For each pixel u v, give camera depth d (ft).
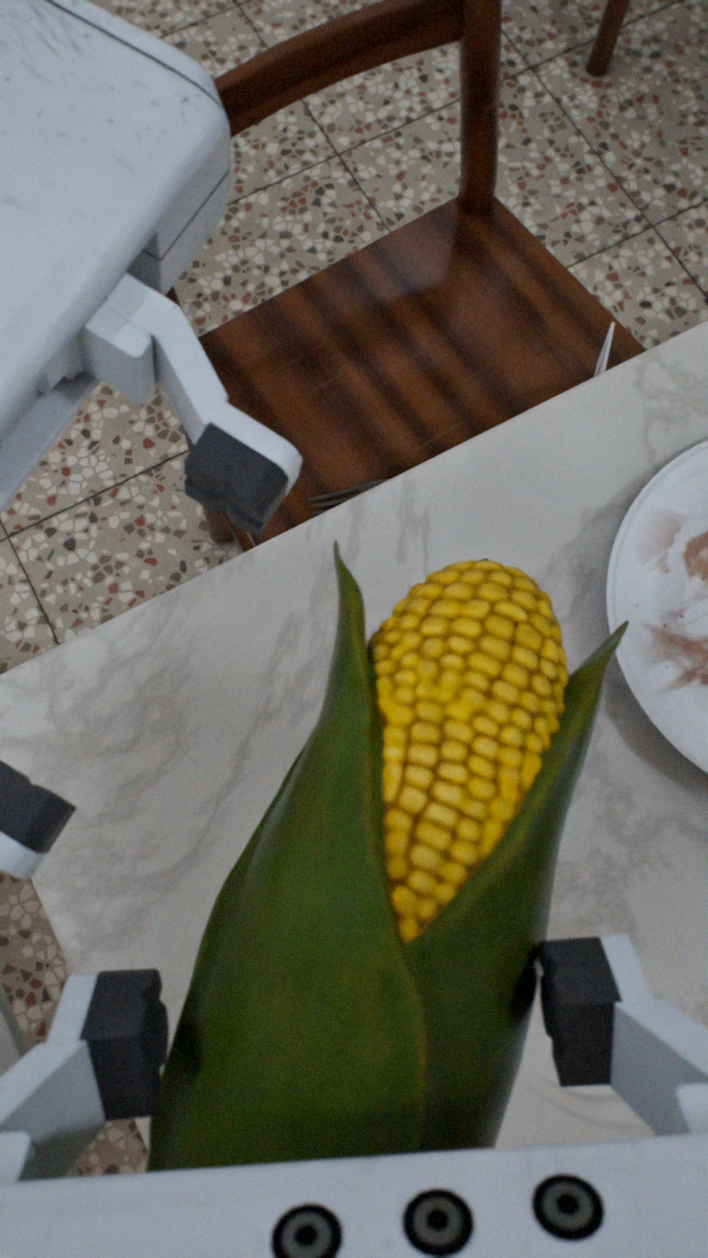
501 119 4.908
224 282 4.653
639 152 4.835
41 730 1.540
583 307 2.858
